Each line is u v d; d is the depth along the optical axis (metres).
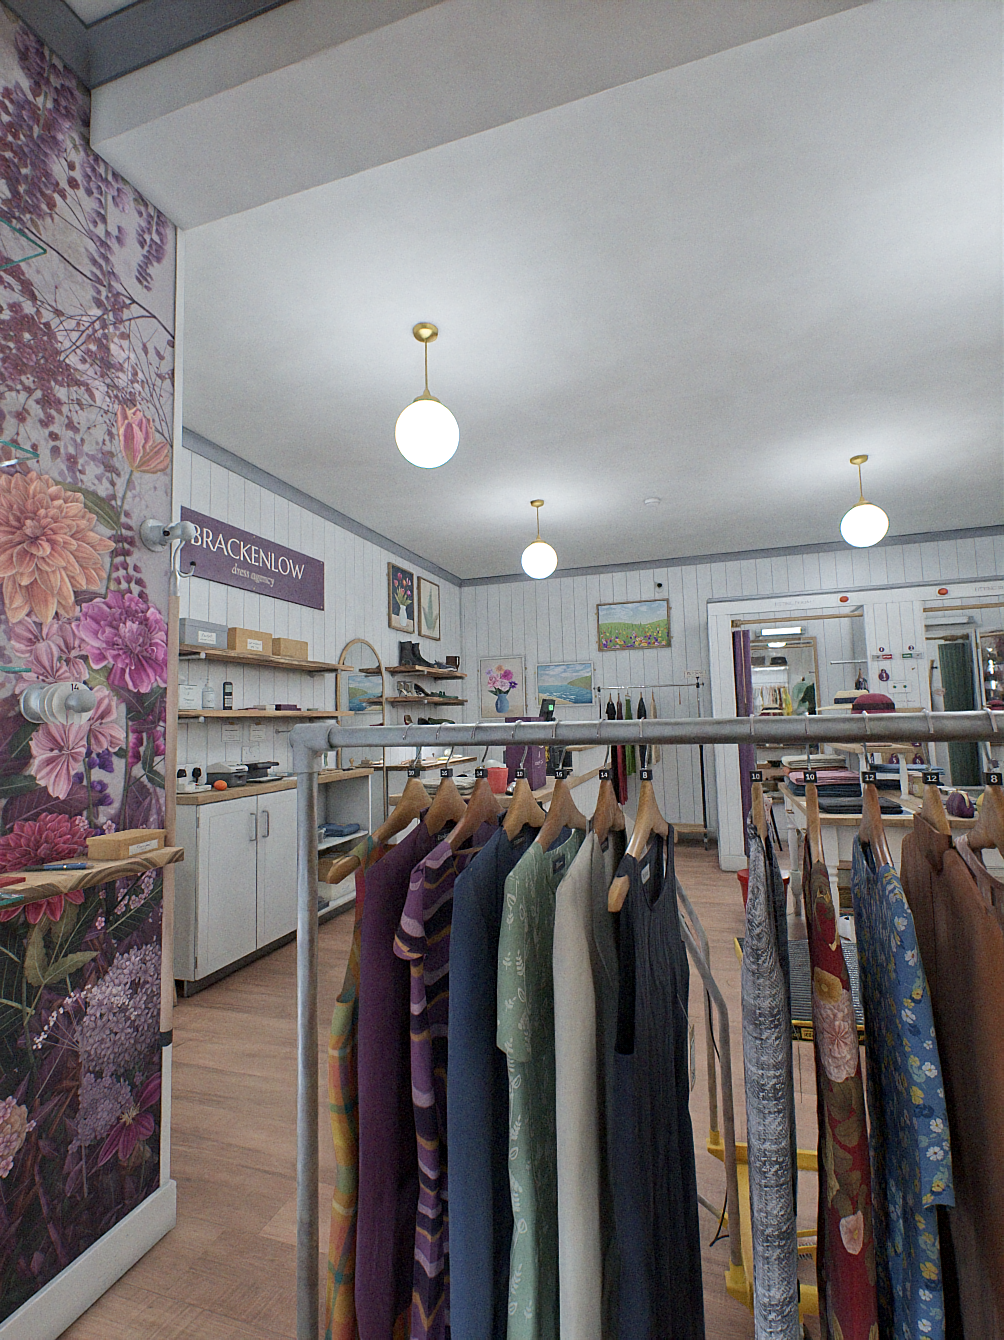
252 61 1.349
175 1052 2.373
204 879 2.901
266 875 3.299
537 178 1.868
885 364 2.925
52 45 1.403
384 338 2.625
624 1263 0.638
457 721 6.922
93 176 1.496
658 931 0.816
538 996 0.712
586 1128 0.649
